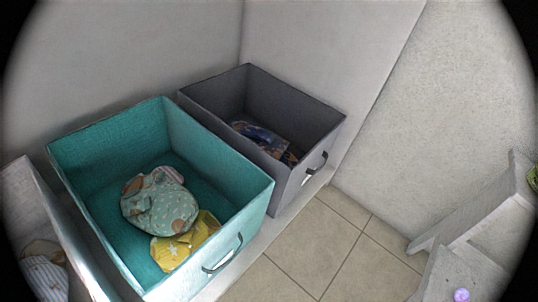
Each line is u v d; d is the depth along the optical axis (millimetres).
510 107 476
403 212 812
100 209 621
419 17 523
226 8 746
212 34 766
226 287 552
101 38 514
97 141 570
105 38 521
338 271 727
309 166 688
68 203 616
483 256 582
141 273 533
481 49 468
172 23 635
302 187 792
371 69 632
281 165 554
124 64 597
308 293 668
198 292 529
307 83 786
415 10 498
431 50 541
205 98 793
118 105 650
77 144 530
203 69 825
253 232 611
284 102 859
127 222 612
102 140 580
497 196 471
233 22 804
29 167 421
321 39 682
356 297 677
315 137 852
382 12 545
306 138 881
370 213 904
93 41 503
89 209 614
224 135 643
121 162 669
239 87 914
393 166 758
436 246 568
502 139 517
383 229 862
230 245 515
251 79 905
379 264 762
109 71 575
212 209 686
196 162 724
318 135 840
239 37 869
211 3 692
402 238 846
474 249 594
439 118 601
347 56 657
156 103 655
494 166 555
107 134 583
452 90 550
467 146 583
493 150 542
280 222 699
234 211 693
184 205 586
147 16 570
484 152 559
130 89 652
